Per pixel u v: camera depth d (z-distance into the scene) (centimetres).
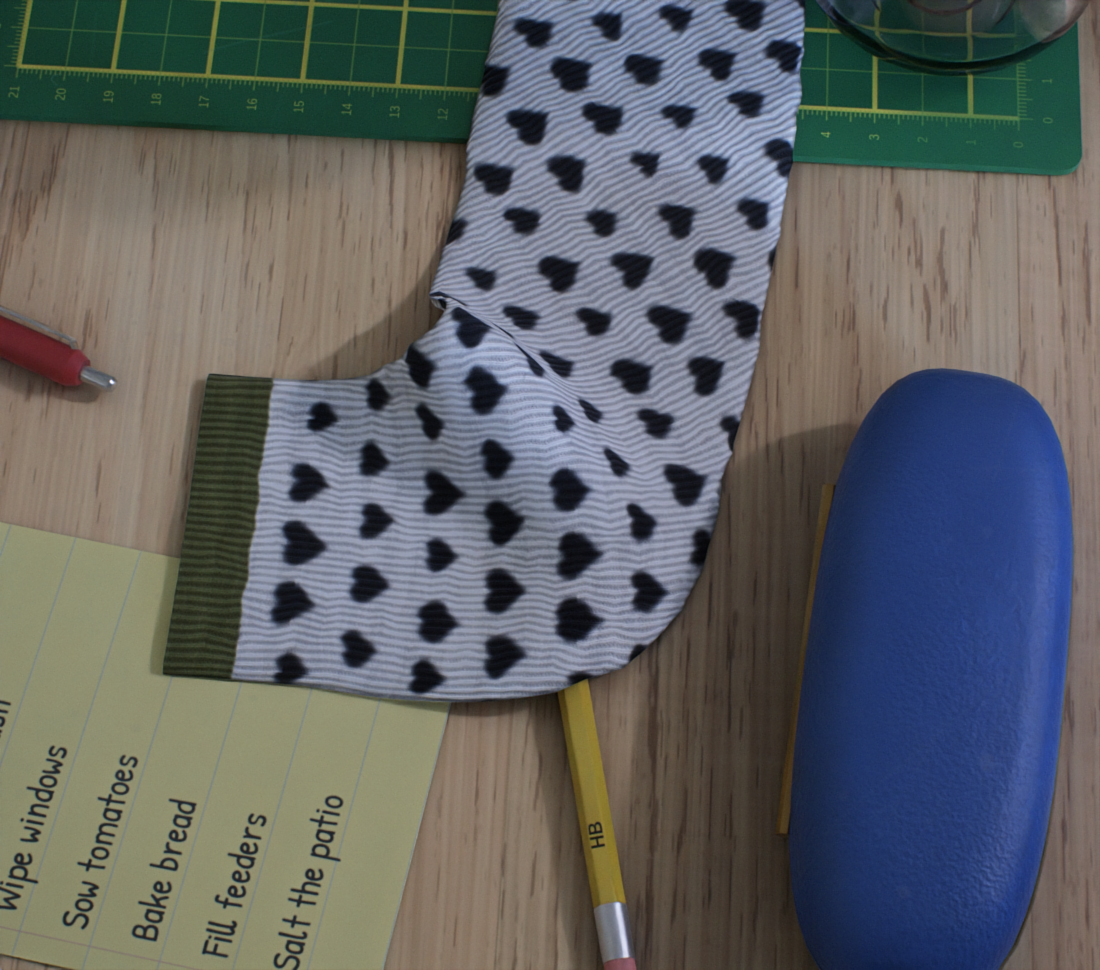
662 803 61.6
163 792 61.6
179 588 63.5
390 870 60.8
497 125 69.1
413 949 60.1
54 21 70.9
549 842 61.2
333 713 62.5
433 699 62.3
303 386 66.0
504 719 62.5
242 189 68.9
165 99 69.8
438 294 66.3
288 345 66.9
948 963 56.7
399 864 60.8
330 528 64.3
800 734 59.6
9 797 61.5
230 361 66.7
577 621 62.5
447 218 68.6
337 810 61.4
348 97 69.9
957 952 56.8
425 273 67.9
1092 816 61.6
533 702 62.7
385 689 62.5
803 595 64.0
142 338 67.0
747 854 61.1
